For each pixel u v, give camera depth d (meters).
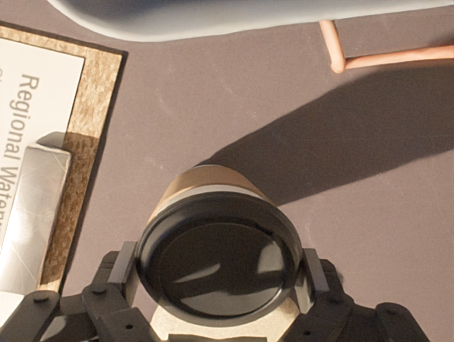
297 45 0.285
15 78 0.274
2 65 0.272
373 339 0.183
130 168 0.298
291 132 0.299
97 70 0.278
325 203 0.314
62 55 0.273
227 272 0.204
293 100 0.294
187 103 0.290
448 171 0.314
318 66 0.290
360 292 0.334
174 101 0.289
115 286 0.190
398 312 0.181
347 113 0.299
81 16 0.140
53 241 0.304
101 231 0.308
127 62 0.281
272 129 0.298
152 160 0.298
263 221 0.196
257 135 0.298
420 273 0.333
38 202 0.283
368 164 0.309
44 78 0.275
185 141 0.296
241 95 0.291
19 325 0.166
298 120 0.298
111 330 0.158
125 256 0.213
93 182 0.299
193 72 0.285
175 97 0.288
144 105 0.288
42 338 0.180
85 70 0.277
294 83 0.291
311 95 0.294
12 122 0.281
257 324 0.299
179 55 0.282
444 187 0.317
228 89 0.289
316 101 0.295
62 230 0.302
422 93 0.299
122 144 0.294
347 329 0.185
